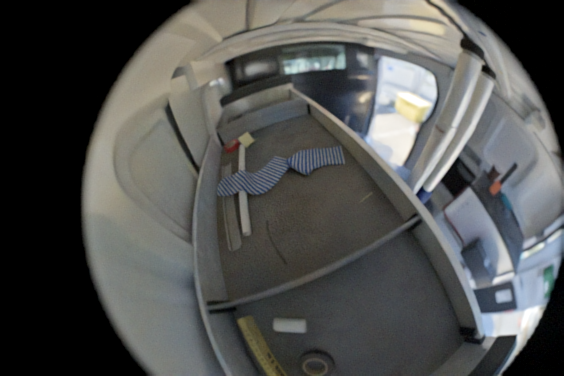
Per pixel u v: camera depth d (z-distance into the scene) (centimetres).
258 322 19.0
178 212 20.2
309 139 43.5
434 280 20.9
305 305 21.0
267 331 18.2
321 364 14.9
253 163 39.3
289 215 29.9
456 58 21.5
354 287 22.2
